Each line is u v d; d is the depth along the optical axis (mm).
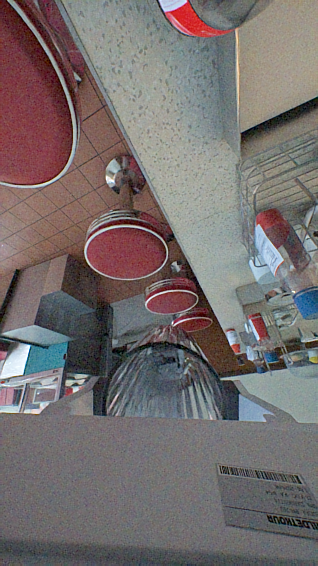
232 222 362
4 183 501
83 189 1198
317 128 190
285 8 151
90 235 705
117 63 180
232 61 151
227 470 54
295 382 1416
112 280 2094
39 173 482
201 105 212
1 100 367
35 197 1210
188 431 67
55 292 1482
